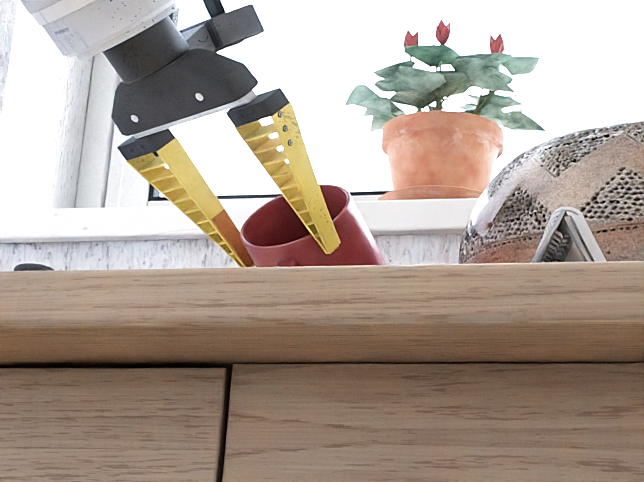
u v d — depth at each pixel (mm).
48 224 1454
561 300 670
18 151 1556
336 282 696
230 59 1029
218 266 1417
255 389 765
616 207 1006
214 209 1121
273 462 751
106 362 789
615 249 1002
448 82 1452
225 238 1122
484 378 741
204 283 710
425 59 1476
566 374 733
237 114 1027
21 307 728
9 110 1539
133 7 1001
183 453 761
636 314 661
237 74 1019
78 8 998
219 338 727
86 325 719
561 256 873
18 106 1558
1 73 1540
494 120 1540
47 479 772
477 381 741
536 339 697
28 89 1581
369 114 1504
